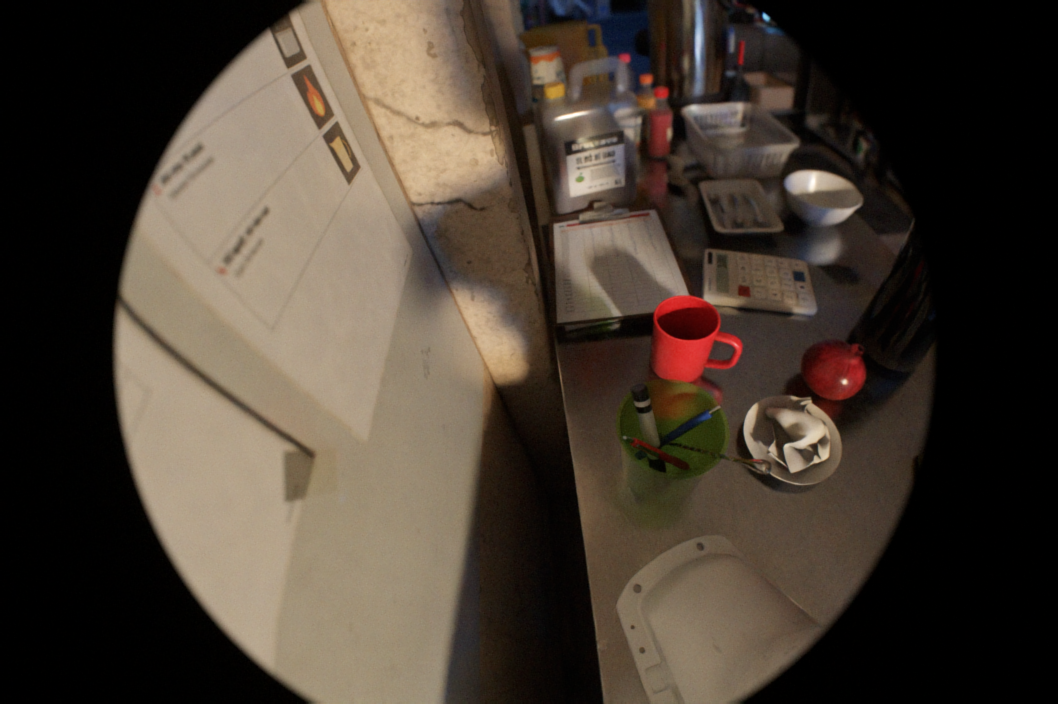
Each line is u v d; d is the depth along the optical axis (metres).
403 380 0.306
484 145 0.350
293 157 0.197
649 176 0.848
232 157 0.150
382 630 0.206
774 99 2.382
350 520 0.203
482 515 0.470
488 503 0.508
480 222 0.416
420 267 0.389
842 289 0.527
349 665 0.169
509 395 0.709
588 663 0.887
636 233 0.673
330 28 0.255
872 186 1.910
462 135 0.341
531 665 0.572
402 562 0.249
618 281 0.600
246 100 0.158
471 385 0.510
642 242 0.653
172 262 0.117
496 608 0.451
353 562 0.197
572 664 0.892
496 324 0.550
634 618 0.326
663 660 0.277
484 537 0.461
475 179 0.377
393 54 0.280
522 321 0.548
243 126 0.157
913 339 0.369
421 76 0.297
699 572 0.295
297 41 0.201
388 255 0.311
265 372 0.162
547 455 0.946
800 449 0.381
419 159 0.356
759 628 0.225
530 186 2.506
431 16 0.260
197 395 0.122
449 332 0.451
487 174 0.373
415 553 0.271
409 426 0.302
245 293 0.153
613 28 6.585
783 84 2.399
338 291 0.229
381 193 0.313
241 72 0.151
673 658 0.250
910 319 0.359
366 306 0.261
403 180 0.373
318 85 0.227
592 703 0.821
